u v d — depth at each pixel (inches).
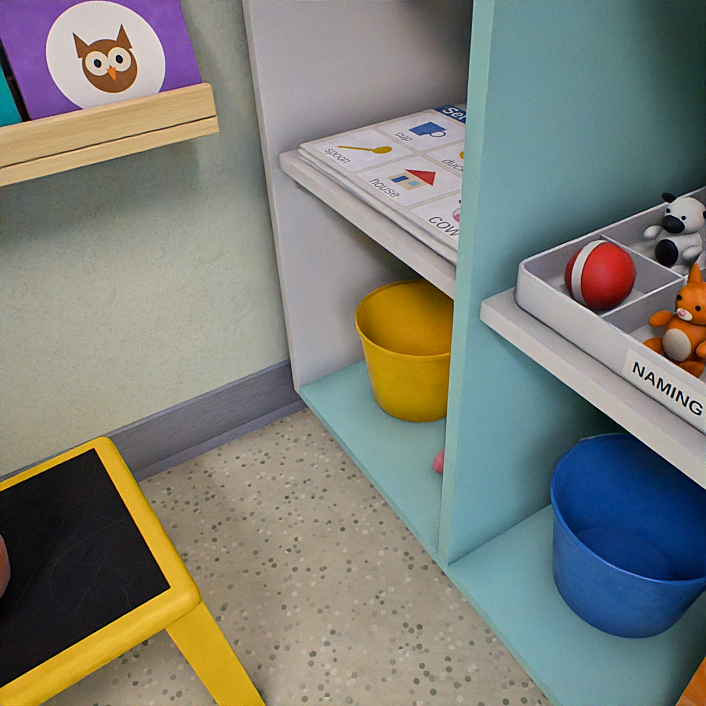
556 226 20.33
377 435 35.20
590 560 23.65
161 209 29.55
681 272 19.97
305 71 28.40
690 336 16.51
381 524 34.01
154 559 22.92
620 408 16.75
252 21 26.13
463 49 32.06
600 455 27.62
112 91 23.80
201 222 30.93
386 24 29.23
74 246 28.37
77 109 23.40
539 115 17.46
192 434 37.44
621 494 28.79
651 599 23.39
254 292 34.67
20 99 23.99
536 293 18.85
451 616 29.99
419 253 22.61
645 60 18.50
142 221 29.38
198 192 30.05
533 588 27.97
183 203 29.95
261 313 35.66
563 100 17.64
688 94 20.32
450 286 21.49
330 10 27.56
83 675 20.51
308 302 35.40
